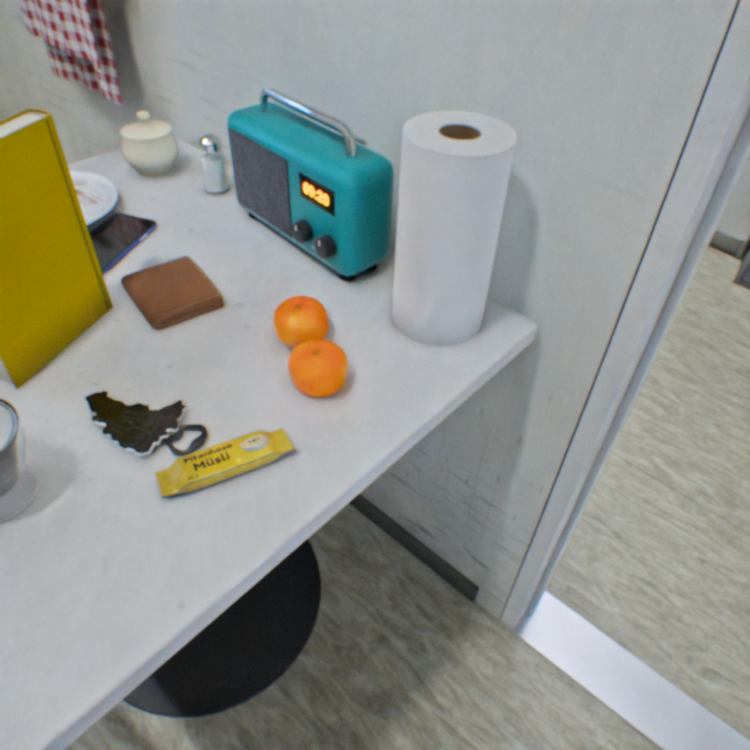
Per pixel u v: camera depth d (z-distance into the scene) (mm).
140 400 635
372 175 706
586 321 728
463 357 702
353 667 1163
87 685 433
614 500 1464
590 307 715
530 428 889
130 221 873
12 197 568
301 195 756
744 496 1485
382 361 692
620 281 671
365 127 810
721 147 536
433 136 584
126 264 811
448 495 1131
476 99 677
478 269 652
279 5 803
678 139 556
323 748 1060
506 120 666
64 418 613
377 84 760
